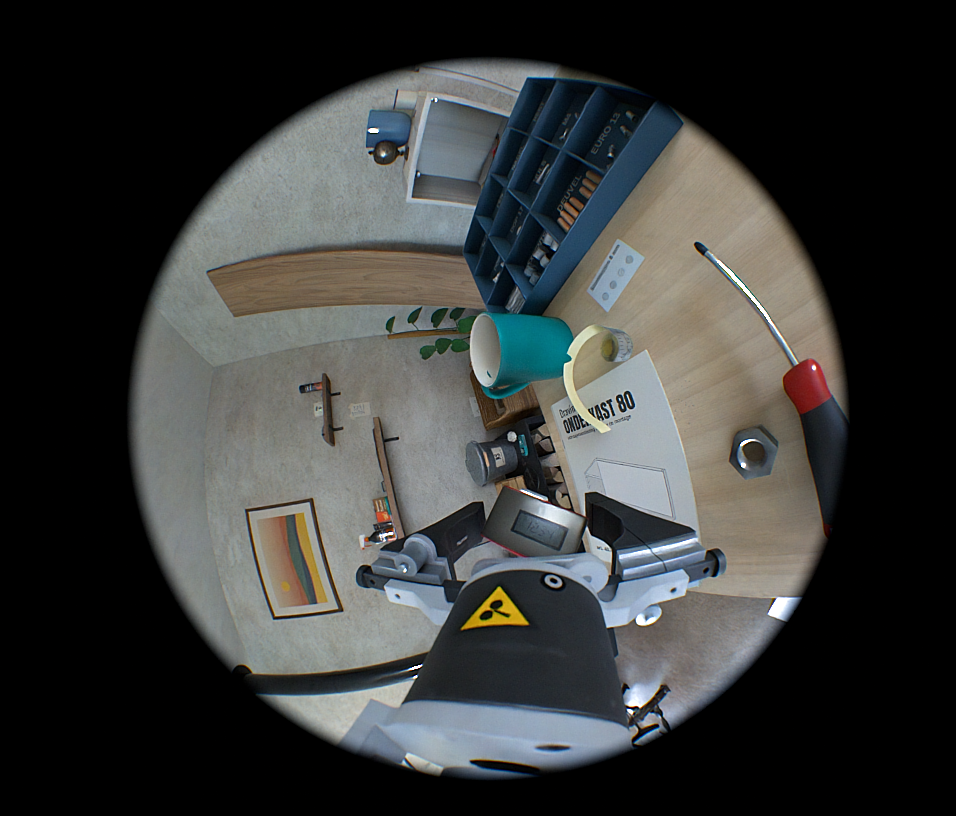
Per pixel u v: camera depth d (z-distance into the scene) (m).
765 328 0.079
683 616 0.681
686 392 0.141
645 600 0.062
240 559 0.922
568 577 0.063
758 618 0.351
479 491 1.685
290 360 1.495
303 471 1.309
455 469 1.683
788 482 0.073
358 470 1.451
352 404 1.577
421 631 1.198
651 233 0.128
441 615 0.074
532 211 0.201
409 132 0.456
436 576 0.091
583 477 0.261
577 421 0.257
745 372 0.097
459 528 0.144
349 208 0.790
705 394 0.127
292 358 1.505
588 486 0.255
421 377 1.834
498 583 0.061
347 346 1.703
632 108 0.073
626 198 0.132
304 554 1.122
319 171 0.546
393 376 1.758
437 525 0.140
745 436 0.094
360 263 1.018
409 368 1.825
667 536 0.082
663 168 0.092
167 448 0.647
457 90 0.389
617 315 0.184
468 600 0.058
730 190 0.061
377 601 1.190
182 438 0.799
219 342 1.054
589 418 0.230
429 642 1.180
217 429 1.112
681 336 0.136
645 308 0.157
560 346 0.229
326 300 1.174
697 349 0.126
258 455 1.209
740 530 0.103
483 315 0.223
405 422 1.674
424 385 1.820
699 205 0.086
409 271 1.164
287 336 1.390
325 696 0.738
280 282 0.920
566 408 0.271
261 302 0.974
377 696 0.878
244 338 1.173
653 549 0.078
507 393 0.301
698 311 0.118
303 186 0.572
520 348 0.209
